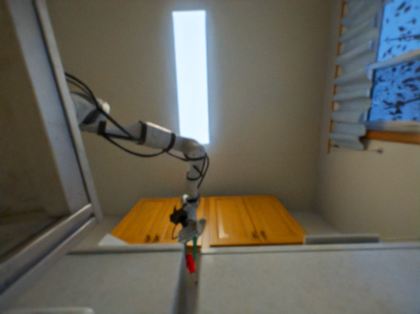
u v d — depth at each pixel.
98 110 0.488
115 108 1.800
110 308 0.254
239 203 1.598
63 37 1.675
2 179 0.267
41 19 0.228
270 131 1.847
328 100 1.714
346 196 1.520
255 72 1.738
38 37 0.222
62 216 0.246
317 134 1.854
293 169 1.926
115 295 0.273
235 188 1.966
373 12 1.199
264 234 1.158
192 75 1.672
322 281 0.296
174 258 0.344
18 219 0.255
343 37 1.393
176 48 1.628
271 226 1.244
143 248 0.368
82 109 0.446
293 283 0.294
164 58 1.712
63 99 0.246
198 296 0.279
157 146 0.664
